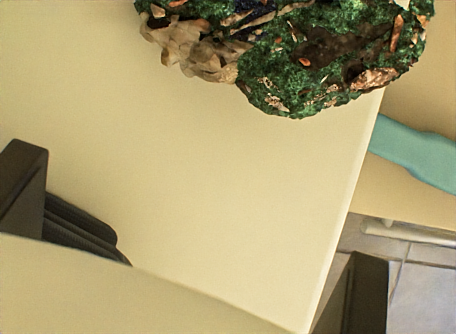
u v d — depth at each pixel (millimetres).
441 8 435
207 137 215
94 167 208
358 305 68
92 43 198
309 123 223
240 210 225
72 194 208
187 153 215
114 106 205
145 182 214
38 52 194
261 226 229
